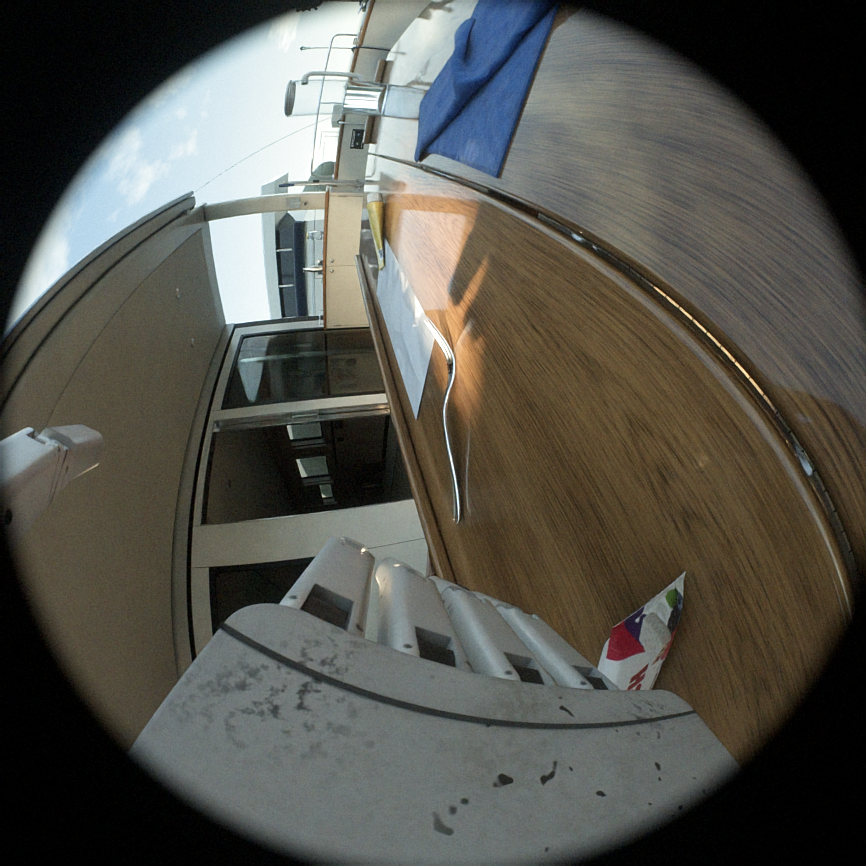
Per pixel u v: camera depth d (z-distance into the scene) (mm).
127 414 1140
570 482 150
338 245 2325
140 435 1271
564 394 147
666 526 96
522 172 137
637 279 103
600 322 117
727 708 51
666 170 64
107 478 913
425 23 184
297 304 6354
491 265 191
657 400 97
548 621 174
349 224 2202
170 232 1373
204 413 2179
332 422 4002
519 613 86
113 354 981
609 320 112
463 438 278
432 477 386
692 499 85
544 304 150
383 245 527
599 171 92
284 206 2175
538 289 152
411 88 281
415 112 280
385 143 456
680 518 90
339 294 2719
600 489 130
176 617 1215
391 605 61
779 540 51
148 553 1157
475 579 288
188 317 1936
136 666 686
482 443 242
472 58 128
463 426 274
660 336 91
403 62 299
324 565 59
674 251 75
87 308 711
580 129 90
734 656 57
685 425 86
